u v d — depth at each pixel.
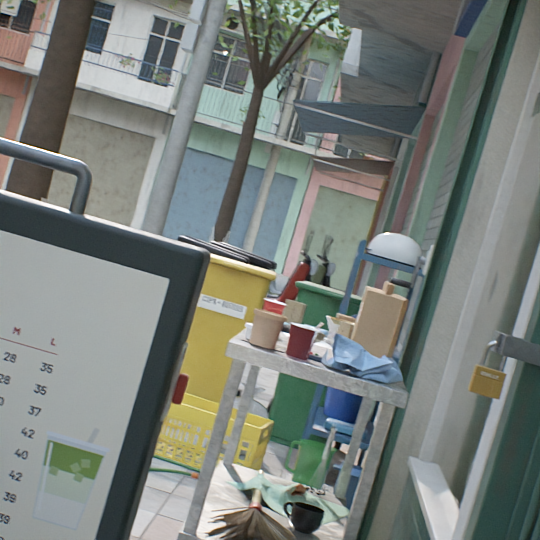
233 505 4.301
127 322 1.416
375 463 3.721
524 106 5.020
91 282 1.415
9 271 1.418
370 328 3.980
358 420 4.953
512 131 5.063
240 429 4.983
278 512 4.380
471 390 2.067
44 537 1.426
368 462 3.722
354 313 6.990
